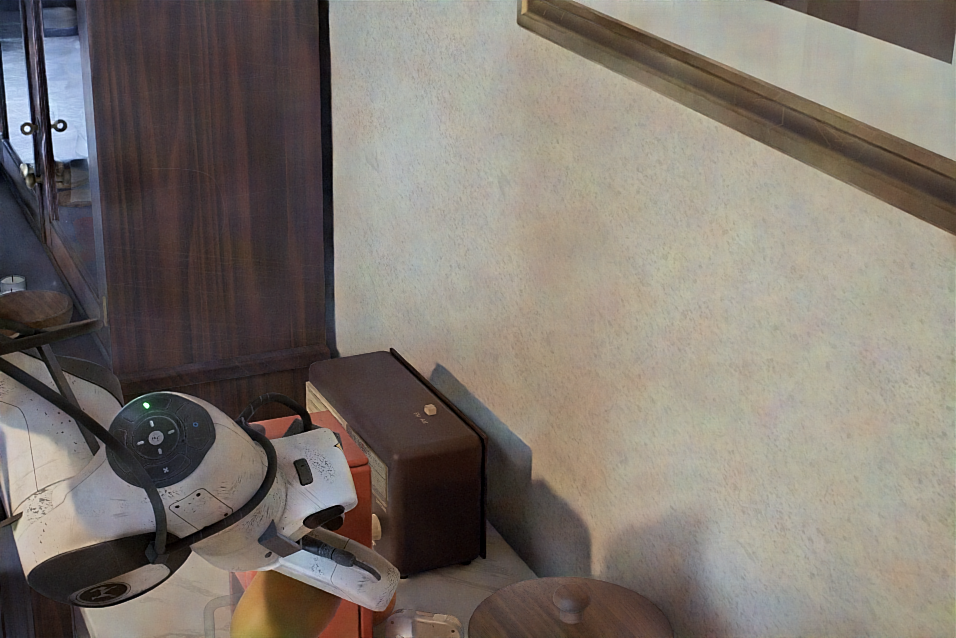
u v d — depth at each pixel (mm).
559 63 1631
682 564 1537
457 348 1995
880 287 1196
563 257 1684
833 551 1300
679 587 1549
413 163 2047
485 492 1792
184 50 2188
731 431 1421
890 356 1196
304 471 1217
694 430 1481
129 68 2167
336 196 2353
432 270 2037
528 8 1621
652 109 1471
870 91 1154
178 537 1135
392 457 1733
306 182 2324
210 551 1184
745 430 1399
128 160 2210
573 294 1674
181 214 2266
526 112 1718
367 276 2274
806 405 1307
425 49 1957
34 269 2697
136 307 2288
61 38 2860
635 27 1449
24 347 929
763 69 1275
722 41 1324
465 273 1938
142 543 1115
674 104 1434
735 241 1372
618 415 1617
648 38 1417
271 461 1169
